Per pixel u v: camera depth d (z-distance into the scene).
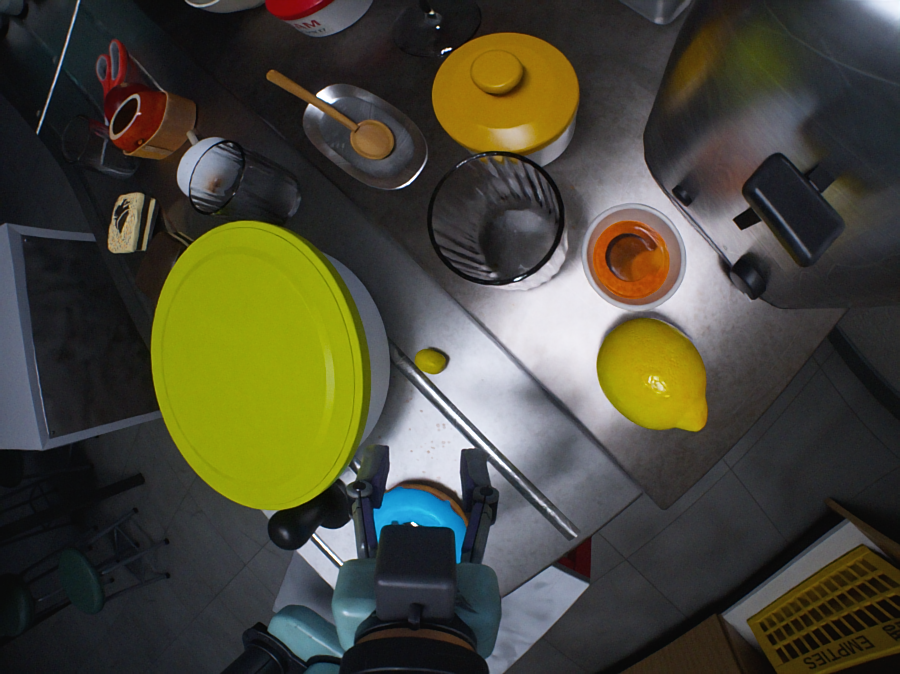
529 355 0.310
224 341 0.339
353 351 0.308
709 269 0.268
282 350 0.322
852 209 0.107
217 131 0.439
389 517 0.370
